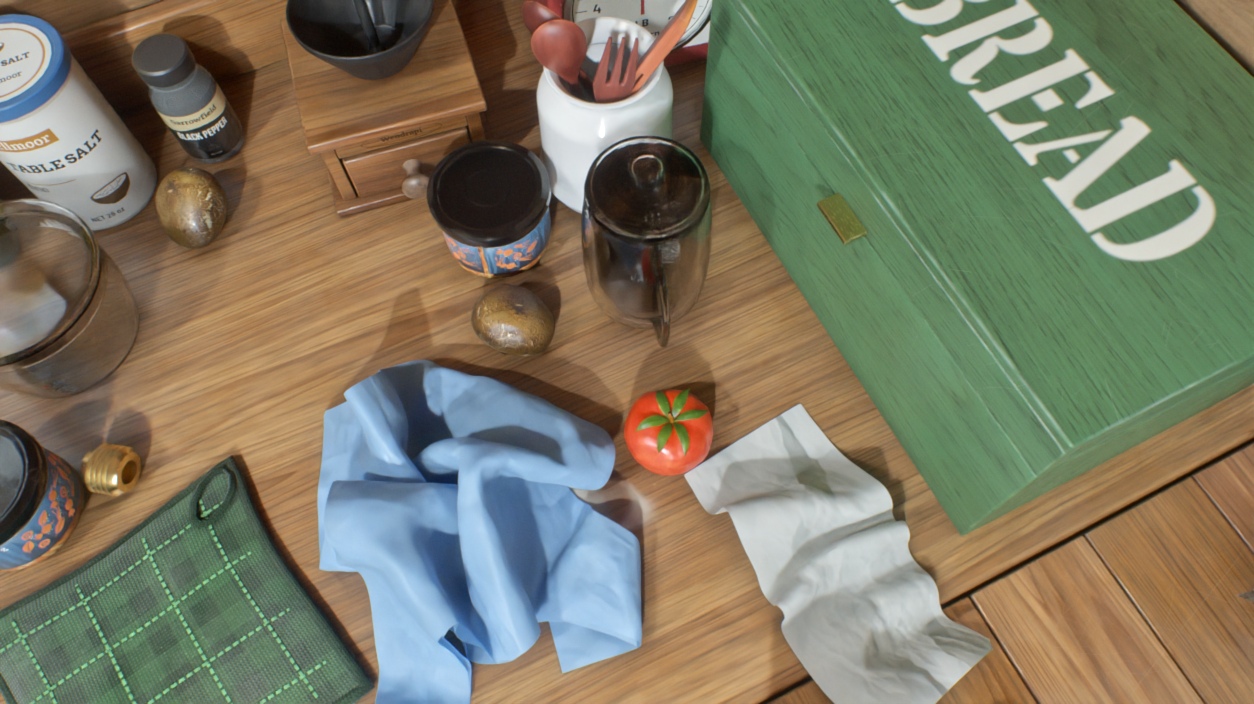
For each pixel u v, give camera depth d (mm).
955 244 489
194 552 579
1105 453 553
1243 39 643
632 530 595
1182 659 555
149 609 563
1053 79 538
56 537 577
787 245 658
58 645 555
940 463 574
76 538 599
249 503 598
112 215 695
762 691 550
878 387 613
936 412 551
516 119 748
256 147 739
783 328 659
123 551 582
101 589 569
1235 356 458
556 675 556
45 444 628
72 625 560
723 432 624
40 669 549
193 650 552
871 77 542
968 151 516
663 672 556
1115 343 462
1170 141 517
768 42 557
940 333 509
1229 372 477
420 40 629
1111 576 577
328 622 566
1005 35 555
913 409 578
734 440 622
